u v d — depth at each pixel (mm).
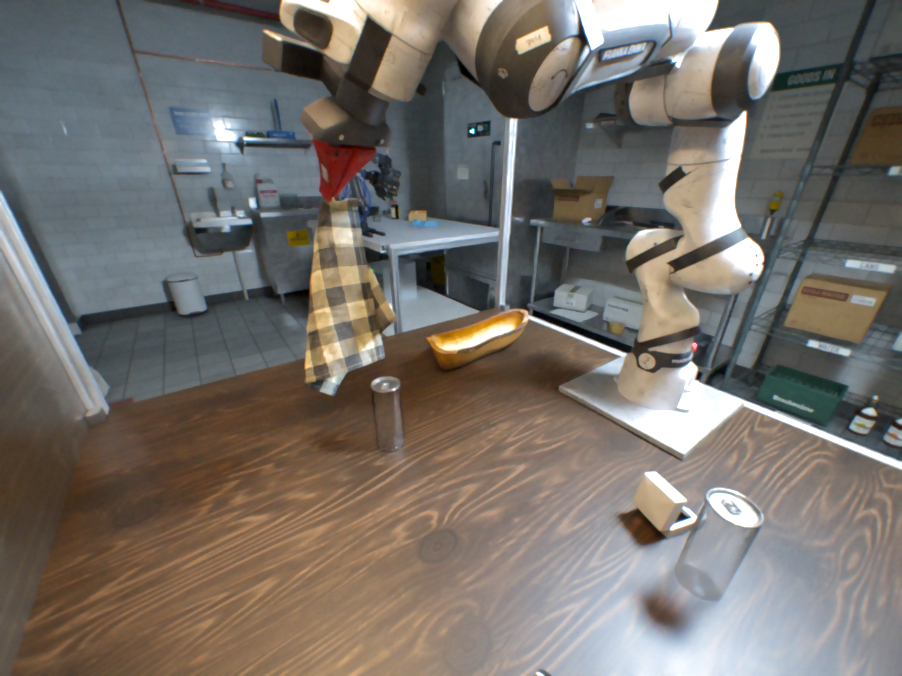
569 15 295
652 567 520
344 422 823
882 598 482
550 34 295
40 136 2720
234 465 703
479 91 2528
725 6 1977
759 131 1984
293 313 3509
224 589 493
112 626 453
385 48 318
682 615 464
